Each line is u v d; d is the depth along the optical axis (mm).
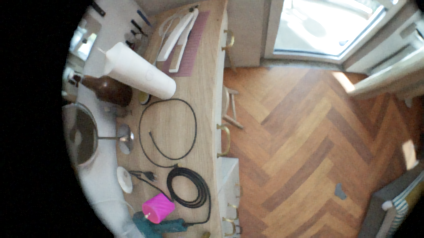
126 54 157
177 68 355
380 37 598
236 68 1188
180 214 278
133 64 181
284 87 1149
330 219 870
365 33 665
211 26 403
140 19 406
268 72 1178
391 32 471
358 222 810
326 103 1118
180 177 306
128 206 262
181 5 458
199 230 267
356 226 797
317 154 1029
